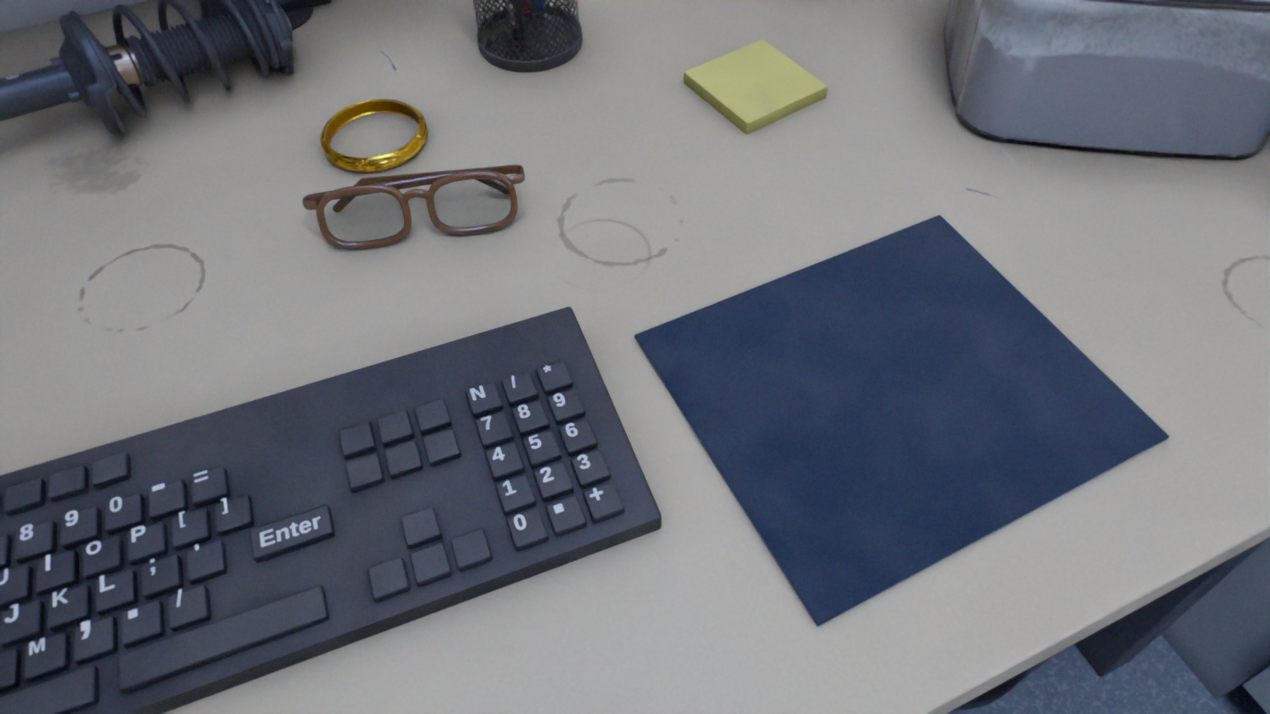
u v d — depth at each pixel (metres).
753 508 0.441
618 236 0.569
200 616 0.390
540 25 0.723
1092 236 0.568
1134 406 0.479
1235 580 0.999
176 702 0.379
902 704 0.383
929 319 0.520
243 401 0.487
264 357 0.507
